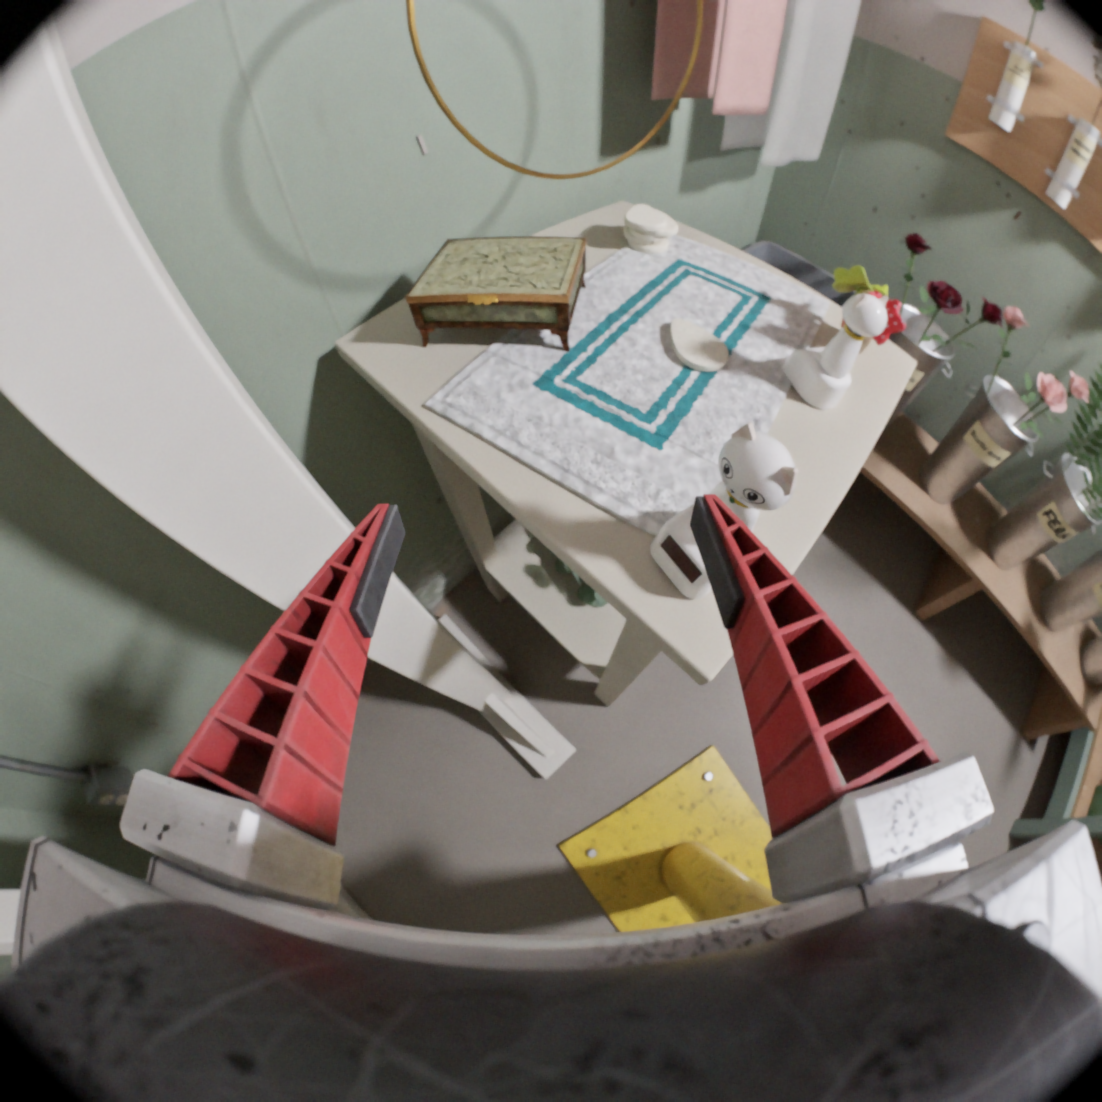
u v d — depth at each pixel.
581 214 0.541
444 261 0.357
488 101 0.317
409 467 0.671
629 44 0.330
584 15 0.267
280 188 0.258
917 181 0.532
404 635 0.370
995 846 0.683
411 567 0.866
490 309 0.339
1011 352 0.611
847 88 0.471
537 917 0.742
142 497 0.121
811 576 1.065
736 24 0.239
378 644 0.344
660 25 0.280
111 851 0.416
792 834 0.052
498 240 0.367
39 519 0.233
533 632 1.020
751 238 0.942
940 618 0.997
